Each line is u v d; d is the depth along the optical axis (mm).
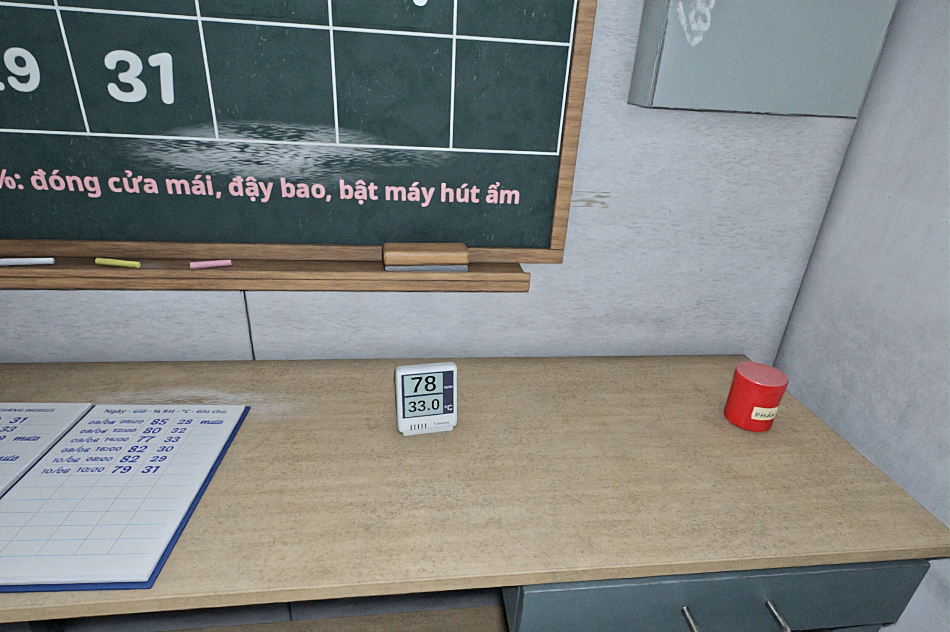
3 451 629
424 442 703
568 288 887
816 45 682
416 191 773
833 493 659
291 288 725
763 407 746
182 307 821
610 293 901
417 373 693
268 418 732
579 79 726
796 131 817
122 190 725
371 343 887
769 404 744
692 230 868
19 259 706
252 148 722
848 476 690
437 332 893
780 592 587
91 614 483
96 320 814
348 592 511
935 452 706
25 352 822
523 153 768
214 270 703
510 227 814
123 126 692
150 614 1096
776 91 701
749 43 671
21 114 673
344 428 721
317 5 658
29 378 788
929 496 714
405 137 739
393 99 716
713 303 934
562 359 930
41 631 1019
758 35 668
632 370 908
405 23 678
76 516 550
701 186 837
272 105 702
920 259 727
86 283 689
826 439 760
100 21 641
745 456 715
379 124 728
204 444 662
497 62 712
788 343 976
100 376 802
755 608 594
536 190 794
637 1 713
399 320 875
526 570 532
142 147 705
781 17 663
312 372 846
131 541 526
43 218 729
